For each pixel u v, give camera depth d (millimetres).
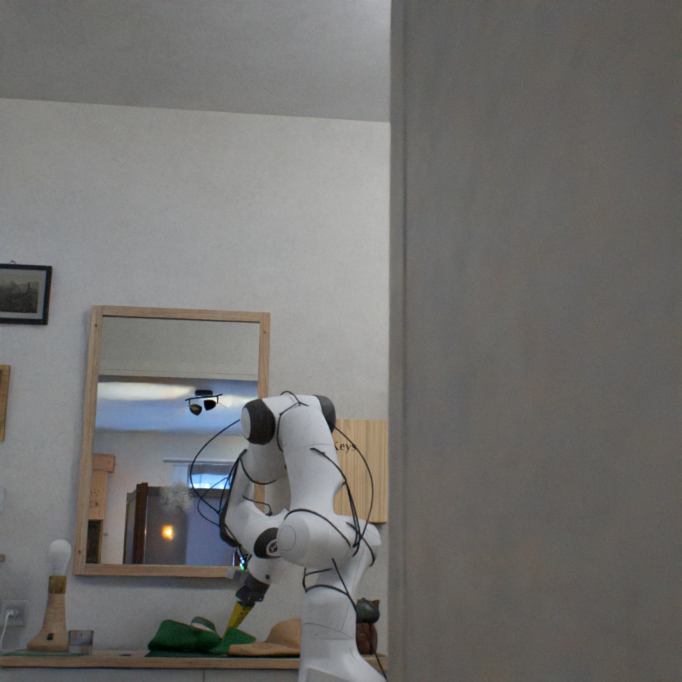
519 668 495
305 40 2764
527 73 523
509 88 557
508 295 542
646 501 353
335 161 3178
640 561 356
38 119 3106
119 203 3073
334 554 2125
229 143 3154
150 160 3115
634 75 380
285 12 2635
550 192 476
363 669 2067
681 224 334
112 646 2786
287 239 3103
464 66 672
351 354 3043
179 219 3082
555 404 456
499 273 562
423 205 800
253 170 3142
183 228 3077
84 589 2812
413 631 770
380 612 2882
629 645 363
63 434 2901
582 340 424
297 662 2470
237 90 3040
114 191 3080
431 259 759
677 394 332
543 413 473
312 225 3122
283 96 3072
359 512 2851
